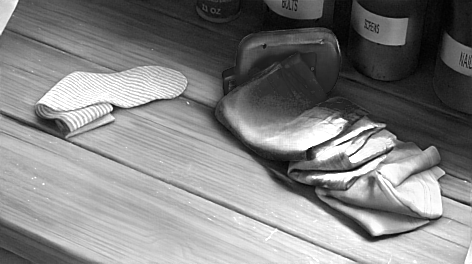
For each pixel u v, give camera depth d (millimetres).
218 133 1338
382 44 1416
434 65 1480
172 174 1273
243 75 1361
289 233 1212
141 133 1330
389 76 1439
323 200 1244
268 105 1356
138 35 1498
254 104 1353
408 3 1386
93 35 1492
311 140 1267
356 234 1211
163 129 1338
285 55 1354
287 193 1258
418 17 1409
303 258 1177
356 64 1454
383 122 1374
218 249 1181
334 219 1228
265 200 1247
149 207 1227
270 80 1342
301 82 1372
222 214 1225
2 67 1421
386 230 1208
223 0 1516
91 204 1226
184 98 1390
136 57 1456
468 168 1312
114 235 1189
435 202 1243
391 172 1252
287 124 1340
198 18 1540
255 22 1540
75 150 1298
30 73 1414
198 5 1542
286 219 1224
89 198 1234
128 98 1375
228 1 1519
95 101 1340
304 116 1340
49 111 1335
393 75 1439
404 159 1279
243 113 1345
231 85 1418
